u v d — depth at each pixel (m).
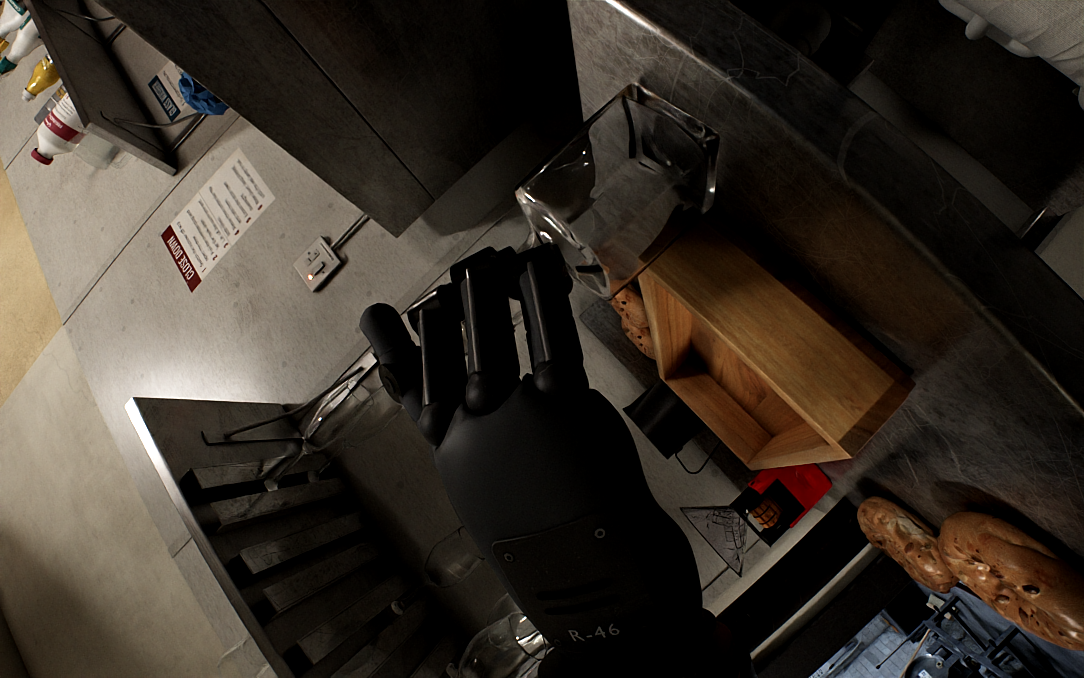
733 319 0.216
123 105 0.938
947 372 0.164
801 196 0.168
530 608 0.109
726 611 0.433
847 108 0.145
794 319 0.207
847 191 0.145
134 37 1.082
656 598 0.103
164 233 0.937
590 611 0.102
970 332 0.139
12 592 0.903
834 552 0.402
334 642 0.491
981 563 0.210
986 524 0.195
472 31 0.540
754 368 0.211
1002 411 0.150
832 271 0.187
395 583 0.671
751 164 0.180
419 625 0.638
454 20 0.509
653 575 0.102
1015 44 0.335
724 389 0.484
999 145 0.593
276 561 0.513
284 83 0.425
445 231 0.809
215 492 0.537
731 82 0.154
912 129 0.690
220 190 0.921
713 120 0.178
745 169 0.186
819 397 0.194
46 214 1.045
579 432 0.100
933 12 0.539
